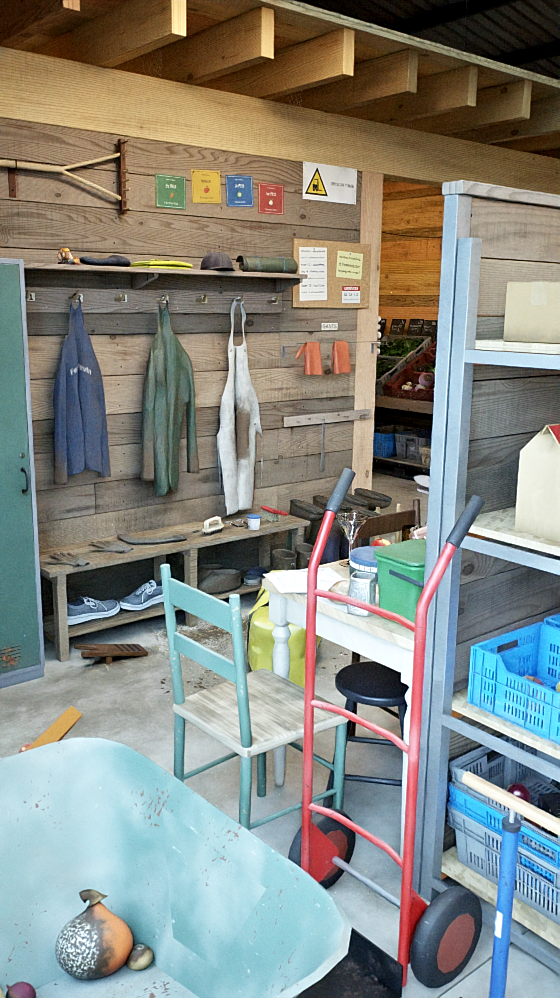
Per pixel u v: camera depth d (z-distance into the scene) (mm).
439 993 2094
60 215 3965
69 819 1872
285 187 4746
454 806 2397
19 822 1823
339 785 2586
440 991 2100
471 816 2351
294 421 5075
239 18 3833
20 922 1721
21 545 3625
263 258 4538
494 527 2153
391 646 2455
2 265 3358
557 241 2296
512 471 2357
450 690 2284
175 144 4270
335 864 2404
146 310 4312
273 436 5020
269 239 4743
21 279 3416
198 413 4654
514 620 2501
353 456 5472
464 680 2395
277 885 1532
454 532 1874
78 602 4185
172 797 1790
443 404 2129
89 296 4104
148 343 4380
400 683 2770
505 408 2283
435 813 2350
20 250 3877
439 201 8449
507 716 2195
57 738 2640
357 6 11263
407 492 7671
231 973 1532
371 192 5155
